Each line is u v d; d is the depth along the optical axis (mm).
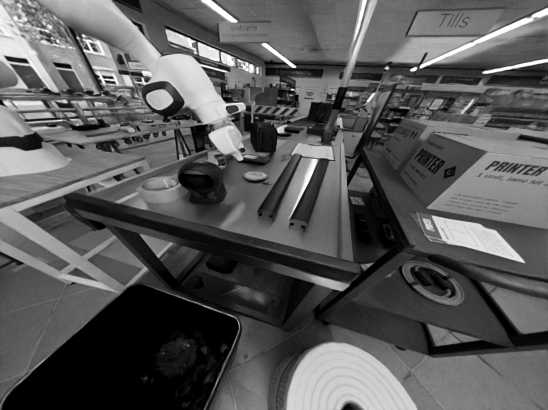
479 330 476
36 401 355
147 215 341
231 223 397
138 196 472
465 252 322
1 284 923
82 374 449
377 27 4266
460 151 406
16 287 914
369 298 535
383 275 401
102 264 1062
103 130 1481
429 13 2408
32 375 351
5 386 618
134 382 630
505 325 491
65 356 399
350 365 416
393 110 4171
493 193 385
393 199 487
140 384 638
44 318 802
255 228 387
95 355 468
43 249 1131
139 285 521
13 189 460
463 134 571
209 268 941
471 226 391
